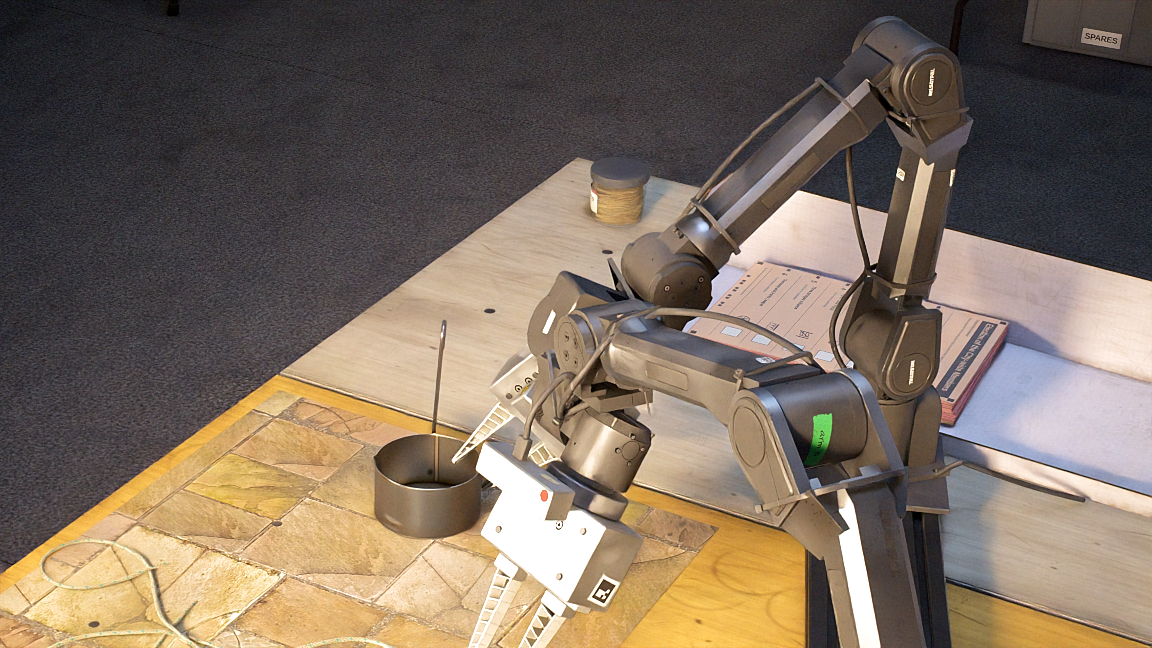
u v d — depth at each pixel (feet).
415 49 17.242
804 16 18.486
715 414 4.722
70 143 15.147
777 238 7.983
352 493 6.557
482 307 7.736
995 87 17.153
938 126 5.913
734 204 5.866
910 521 6.339
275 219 14.187
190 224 14.047
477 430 6.374
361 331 7.519
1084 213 14.980
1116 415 7.234
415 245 13.941
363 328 7.540
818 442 4.443
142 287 13.193
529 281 7.947
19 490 11.050
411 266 13.658
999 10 18.903
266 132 15.521
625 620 6.032
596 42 17.618
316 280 13.406
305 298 13.175
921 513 6.397
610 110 16.270
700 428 7.032
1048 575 6.358
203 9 17.828
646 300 5.889
